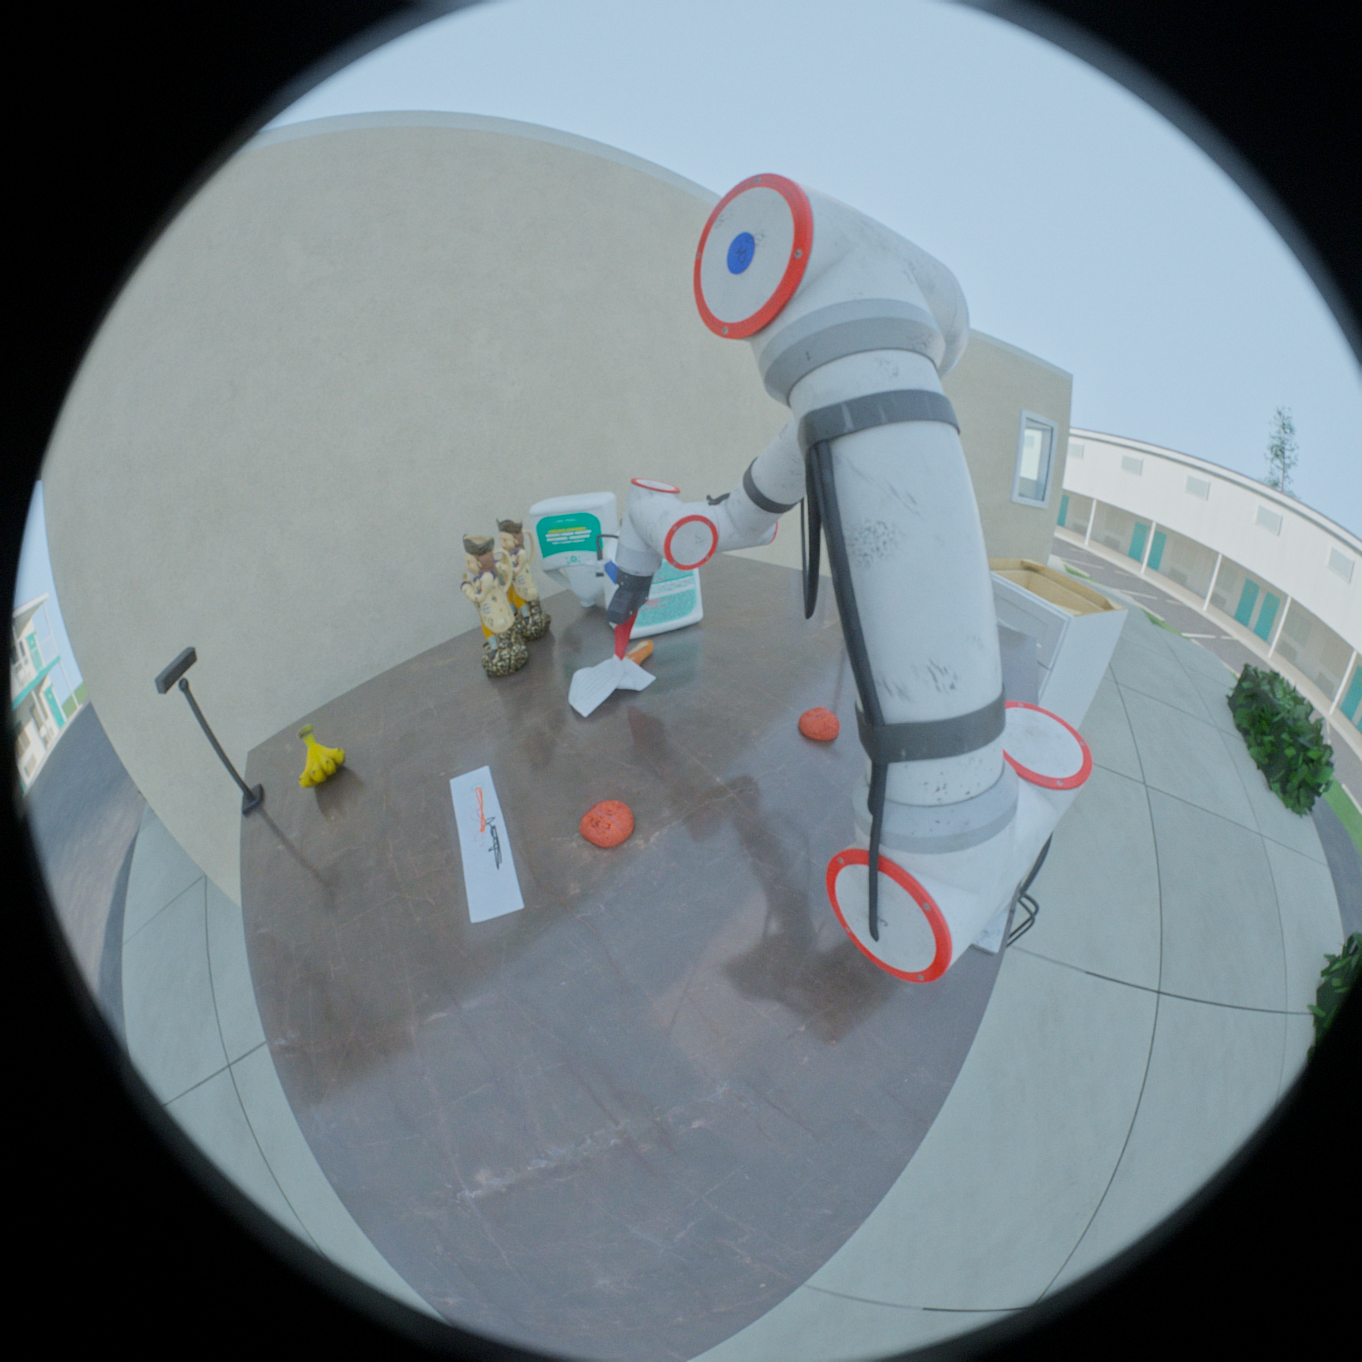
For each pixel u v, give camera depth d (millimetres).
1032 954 841
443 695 739
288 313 331
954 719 183
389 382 694
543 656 869
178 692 398
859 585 198
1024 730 295
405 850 420
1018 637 927
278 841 367
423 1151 111
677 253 1179
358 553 822
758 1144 179
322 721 644
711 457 1869
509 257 739
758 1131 190
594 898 400
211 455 340
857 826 243
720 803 525
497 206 582
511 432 1074
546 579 1396
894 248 135
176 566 340
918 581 176
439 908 359
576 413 1230
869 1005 288
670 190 950
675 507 519
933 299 165
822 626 970
